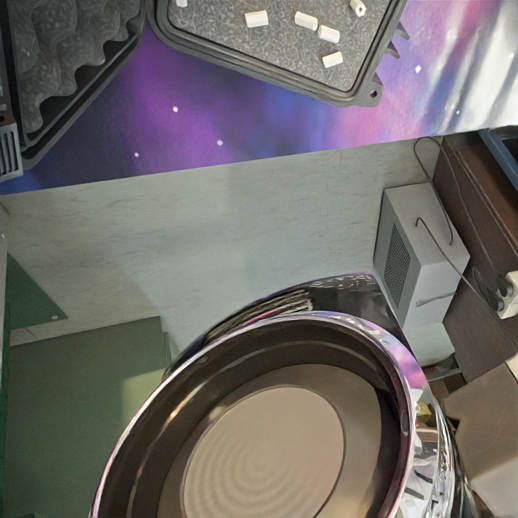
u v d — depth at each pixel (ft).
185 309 5.526
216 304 5.635
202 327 5.958
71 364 5.056
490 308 4.414
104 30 0.636
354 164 4.432
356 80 0.987
